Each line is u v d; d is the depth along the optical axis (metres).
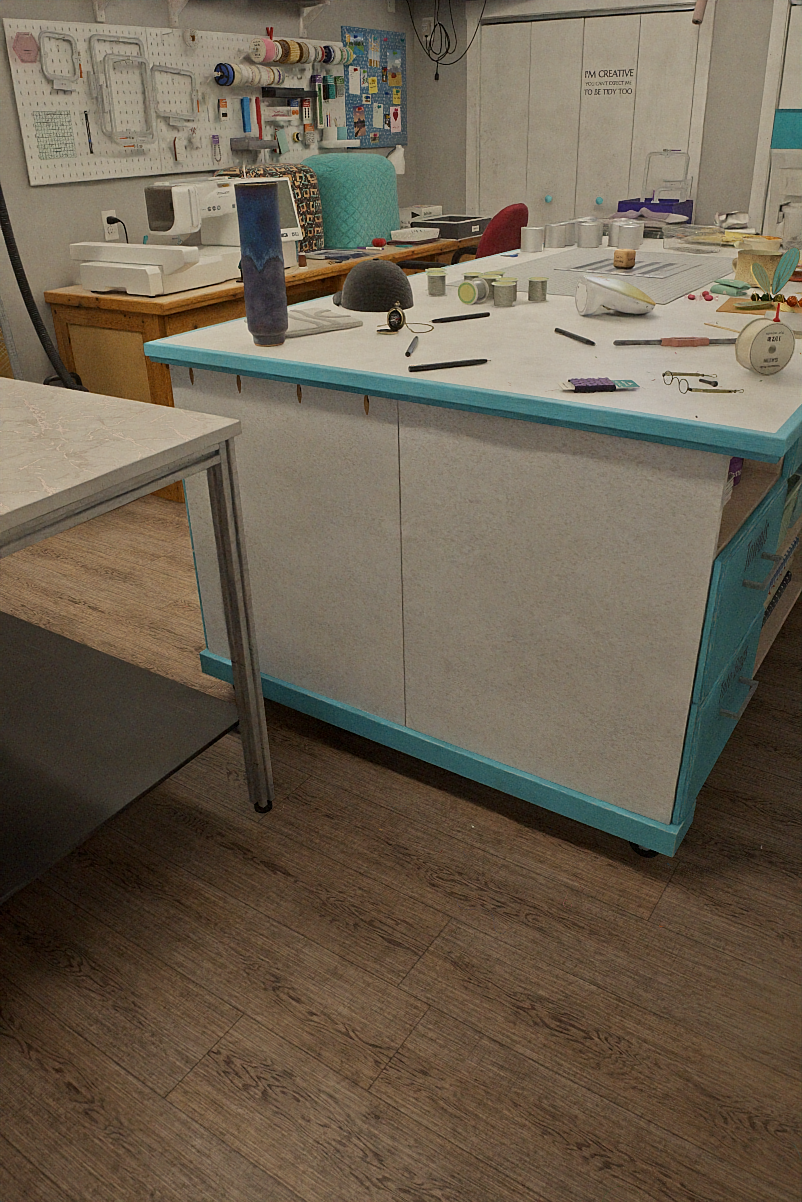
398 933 1.596
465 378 1.511
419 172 5.222
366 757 2.046
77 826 1.522
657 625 1.465
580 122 4.611
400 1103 1.310
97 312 3.280
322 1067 1.365
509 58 4.673
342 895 1.679
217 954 1.561
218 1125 1.283
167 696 1.869
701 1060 1.356
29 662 1.999
